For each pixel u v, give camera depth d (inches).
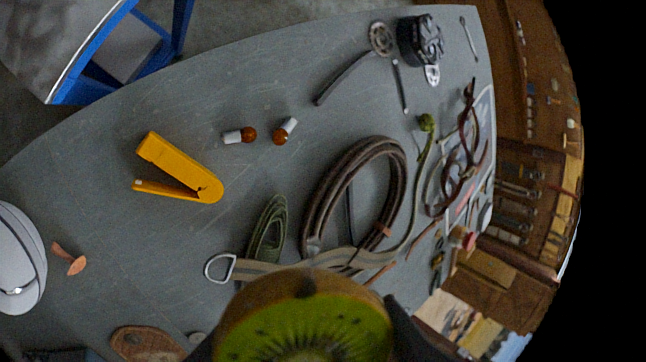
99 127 10.24
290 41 12.95
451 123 20.86
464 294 83.00
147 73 35.06
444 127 20.35
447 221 24.46
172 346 13.78
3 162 32.40
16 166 8.57
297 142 14.33
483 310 70.01
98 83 15.78
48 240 9.87
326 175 15.32
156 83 10.90
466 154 21.22
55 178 9.69
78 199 10.36
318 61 13.82
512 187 53.25
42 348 9.68
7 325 7.94
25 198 9.02
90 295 11.25
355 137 15.92
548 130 34.29
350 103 15.25
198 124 12.07
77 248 10.65
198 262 13.50
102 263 11.34
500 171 57.44
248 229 14.27
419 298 26.75
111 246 11.42
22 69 7.01
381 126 16.70
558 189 32.83
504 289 18.46
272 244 15.12
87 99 13.28
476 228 31.09
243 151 13.23
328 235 16.75
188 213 12.75
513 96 45.53
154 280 12.68
